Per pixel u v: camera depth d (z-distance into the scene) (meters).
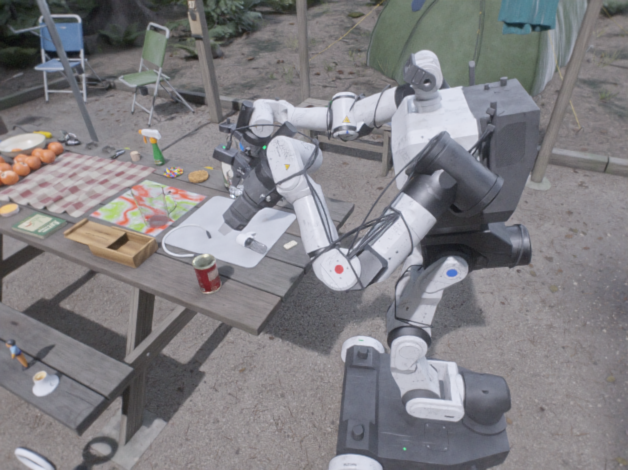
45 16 2.738
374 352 1.825
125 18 7.565
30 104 5.063
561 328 2.155
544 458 1.647
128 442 1.736
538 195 3.163
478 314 2.243
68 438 1.761
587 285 2.395
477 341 2.102
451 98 0.960
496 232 1.062
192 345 2.125
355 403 1.646
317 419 1.798
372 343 1.876
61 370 1.516
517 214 2.973
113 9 7.427
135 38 6.890
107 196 1.877
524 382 1.914
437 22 4.936
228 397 1.891
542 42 4.467
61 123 4.558
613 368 1.961
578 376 1.932
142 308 1.614
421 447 1.526
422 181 0.759
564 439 1.704
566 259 2.578
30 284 2.523
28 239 1.641
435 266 1.118
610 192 3.170
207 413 1.833
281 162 0.811
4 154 2.146
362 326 2.198
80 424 1.357
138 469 1.654
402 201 0.769
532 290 2.375
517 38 4.503
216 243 1.578
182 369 2.016
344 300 2.350
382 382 1.742
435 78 0.840
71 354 1.570
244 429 1.771
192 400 1.884
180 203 1.816
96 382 1.471
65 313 2.327
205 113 4.689
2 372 1.515
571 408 1.809
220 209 1.763
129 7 7.601
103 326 2.245
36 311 2.341
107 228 1.602
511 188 0.930
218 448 1.710
